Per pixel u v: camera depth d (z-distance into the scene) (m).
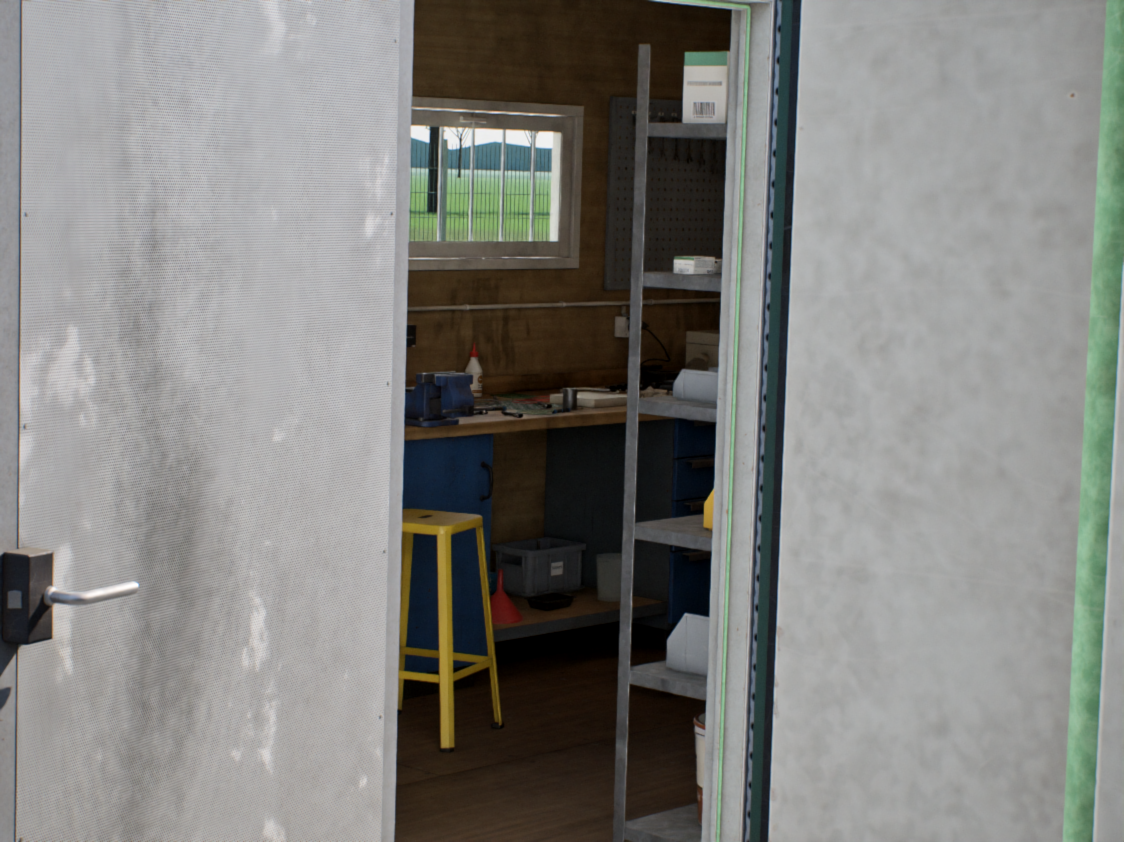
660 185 9.319
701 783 5.870
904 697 0.289
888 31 0.286
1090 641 0.258
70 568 3.589
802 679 0.300
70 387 3.558
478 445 7.816
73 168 3.528
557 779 6.783
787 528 0.300
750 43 5.188
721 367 5.291
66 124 3.508
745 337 5.240
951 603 0.284
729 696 5.326
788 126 0.677
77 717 3.630
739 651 5.300
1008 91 0.275
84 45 3.530
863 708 0.293
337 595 4.228
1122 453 0.250
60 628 3.580
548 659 8.433
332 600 4.215
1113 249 0.253
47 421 3.519
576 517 8.884
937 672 0.286
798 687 0.300
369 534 4.304
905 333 0.286
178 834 3.874
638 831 5.839
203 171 3.801
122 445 3.674
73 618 3.604
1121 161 0.252
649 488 8.633
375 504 4.314
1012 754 0.279
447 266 8.543
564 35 8.884
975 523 0.281
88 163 3.557
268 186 3.956
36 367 3.489
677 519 5.916
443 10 8.435
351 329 4.203
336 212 4.136
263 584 4.028
